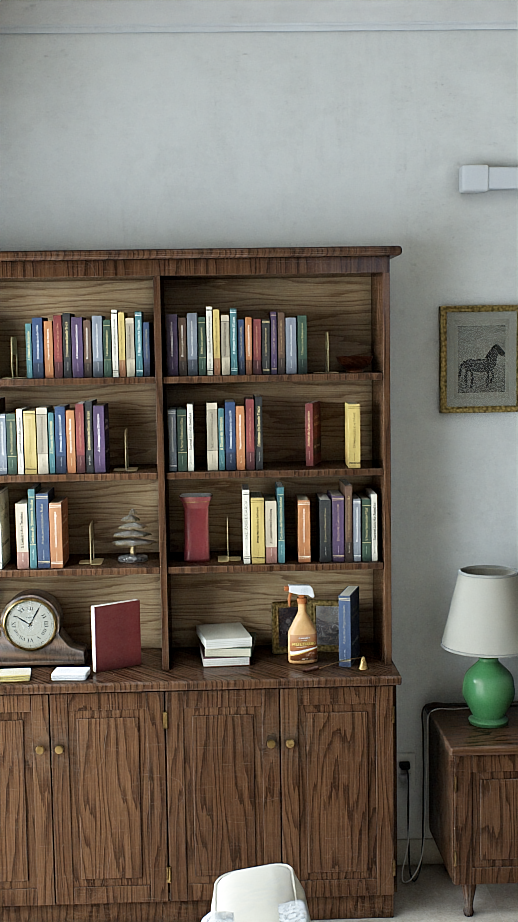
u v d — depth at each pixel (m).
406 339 4.136
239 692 3.792
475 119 4.073
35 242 4.066
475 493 4.195
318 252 3.754
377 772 3.830
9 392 4.086
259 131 4.055
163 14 3.990
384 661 3.932
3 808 3.802
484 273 4.123
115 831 3.821
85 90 4.024
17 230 4.060
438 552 4.210
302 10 4.001
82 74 4.019
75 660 3.960
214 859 3.840
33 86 4.018
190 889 3.848
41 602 3.929
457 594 3.955
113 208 4.064
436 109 4.066
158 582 4.164
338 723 3.810
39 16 3.979
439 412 4.164
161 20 3.994
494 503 4.200
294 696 3.799
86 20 3.987
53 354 3.855
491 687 3.934
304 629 3.942
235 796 3.822
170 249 3.744
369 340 4.108
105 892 3.840
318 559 3.967
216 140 4.053
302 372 3.877
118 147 4.045
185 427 3.871
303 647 3.942
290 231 4.089
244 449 3.881
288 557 4.012
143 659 4.036
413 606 4.226
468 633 3.891
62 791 3.804
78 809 3.815
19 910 3.873
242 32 4.022
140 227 4.072
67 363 3.849
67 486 4.122
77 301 4.064
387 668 3.880
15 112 4.024
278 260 3.787
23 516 3.874
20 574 3.864
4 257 3.726
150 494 4.134
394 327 4.131
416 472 4.181
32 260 3.740
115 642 3.917
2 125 4.026
